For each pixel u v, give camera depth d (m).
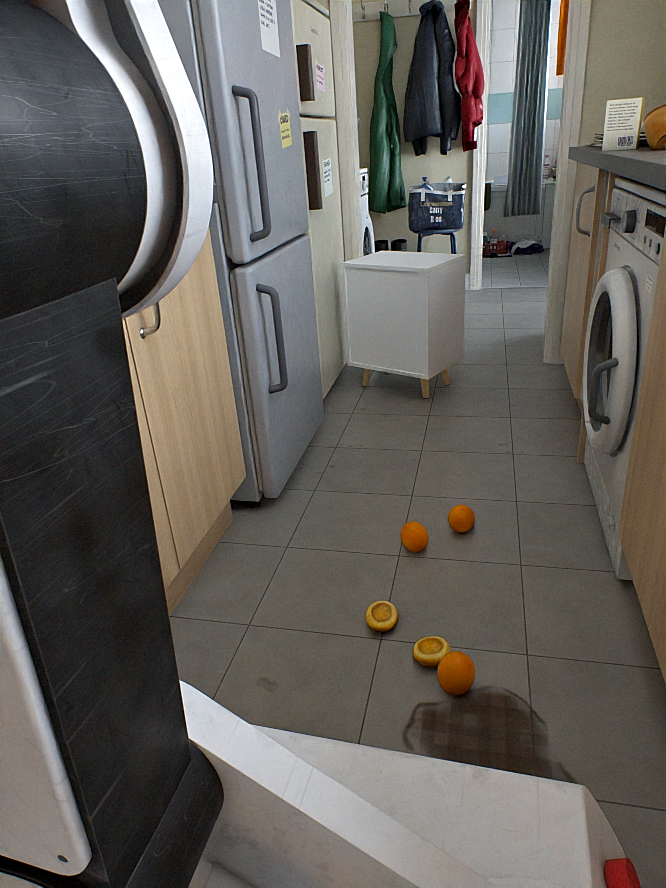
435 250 4.231
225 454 1.587
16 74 0.201
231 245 1.501
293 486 1.979
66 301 0.250
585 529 1.659
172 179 0.288
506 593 1.451
